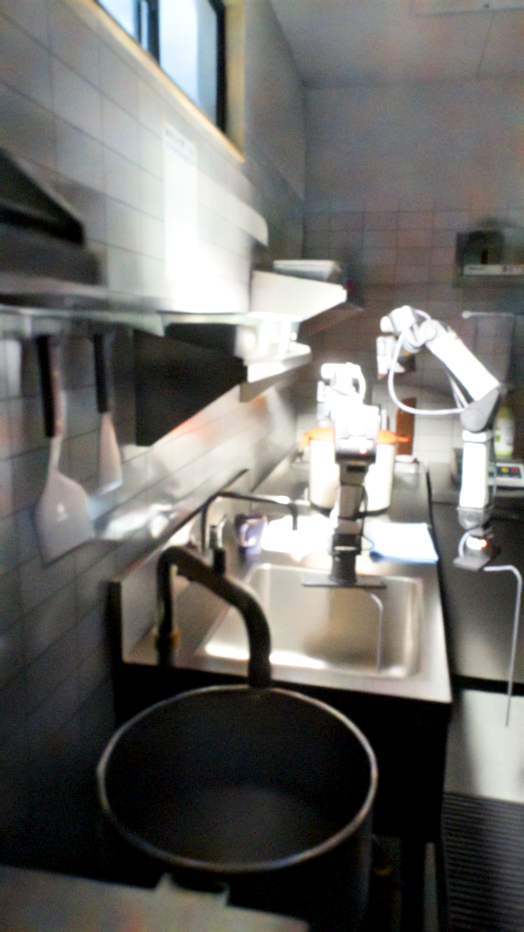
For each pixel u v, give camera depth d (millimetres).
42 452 931
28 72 849
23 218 454
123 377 1182
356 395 1642
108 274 1101
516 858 1861
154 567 1325
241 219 1922
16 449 868
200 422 1648
